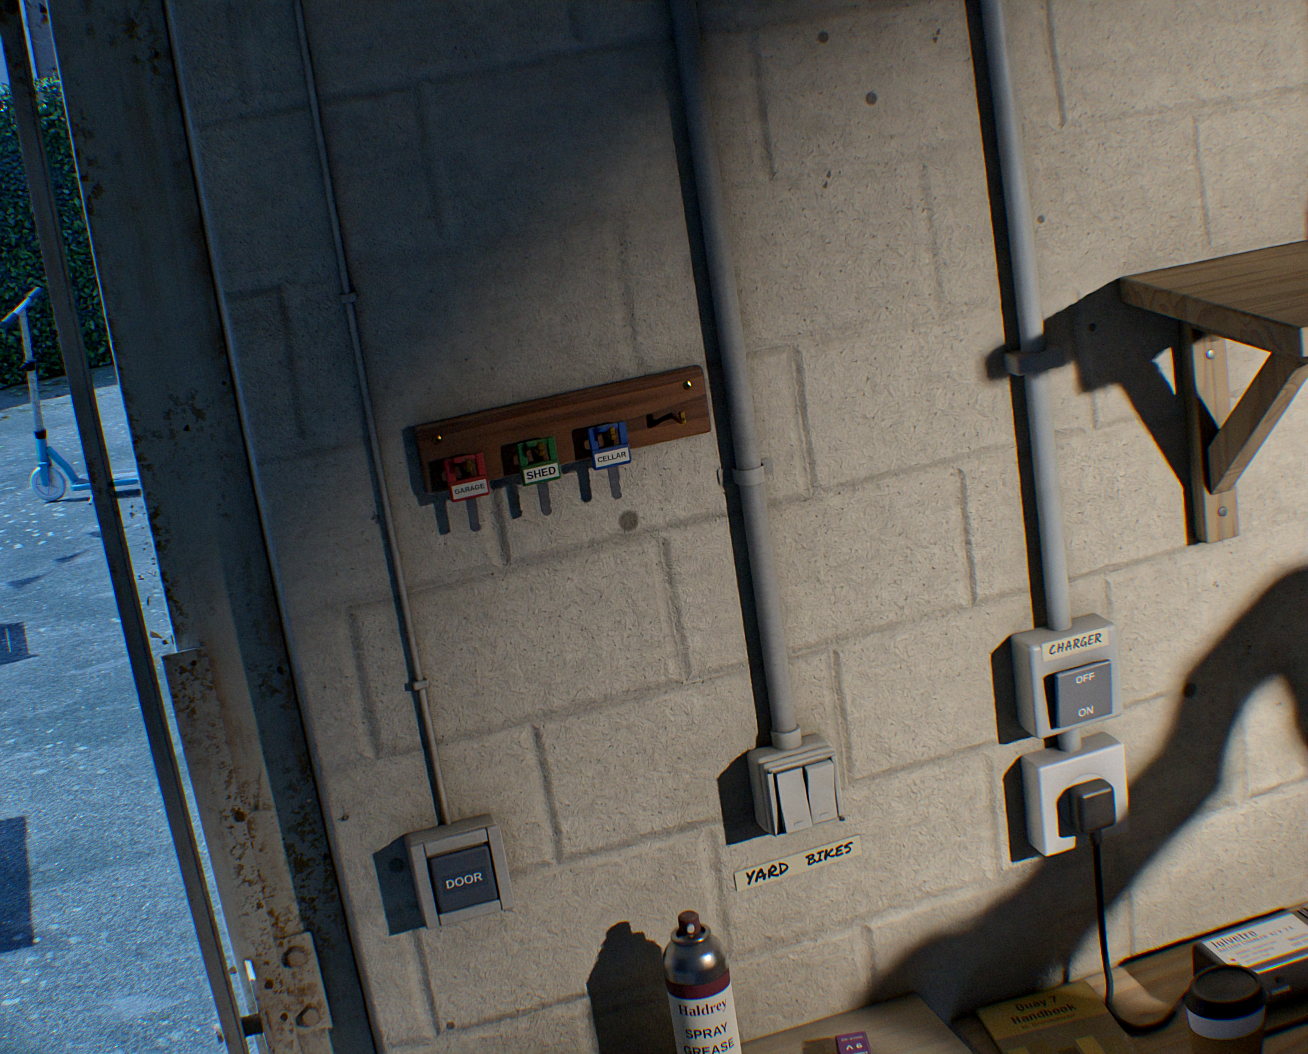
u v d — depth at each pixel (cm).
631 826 170.7
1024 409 172.0
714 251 159.3
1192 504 178.7
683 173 159.2
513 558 162.5
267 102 149.1
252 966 166.4
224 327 155.1
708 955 166.2
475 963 169.7
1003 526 174.0
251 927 166.8
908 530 171.6
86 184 151.0
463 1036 171.0
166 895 443.1
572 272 158.5
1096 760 177.9
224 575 160.9
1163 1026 176.7
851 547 170.5
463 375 158.0
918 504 171.3
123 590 152.3
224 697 163.2
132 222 152.7
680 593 167.1
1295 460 181.0
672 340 162.0
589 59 155.0
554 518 162.7
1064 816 178.2
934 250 166.5
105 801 498.7
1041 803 177.4
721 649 169.3
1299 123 173.4
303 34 148.0
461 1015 170.5
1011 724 178.7
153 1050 378.6
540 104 154.8
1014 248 166.4
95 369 1049.3
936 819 178.8
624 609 166.1
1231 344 176.3
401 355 156.3
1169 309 164.4
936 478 171.2
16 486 830.0
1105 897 186.0
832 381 166.6
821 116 161.2
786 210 162.2
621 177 157.9
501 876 165.0
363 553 159.0
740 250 161.9
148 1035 384.3
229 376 157.5
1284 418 179.6
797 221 162.6
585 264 158.7
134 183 152.0
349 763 162.6
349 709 161.6
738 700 170.8
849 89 161.3
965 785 178.8
